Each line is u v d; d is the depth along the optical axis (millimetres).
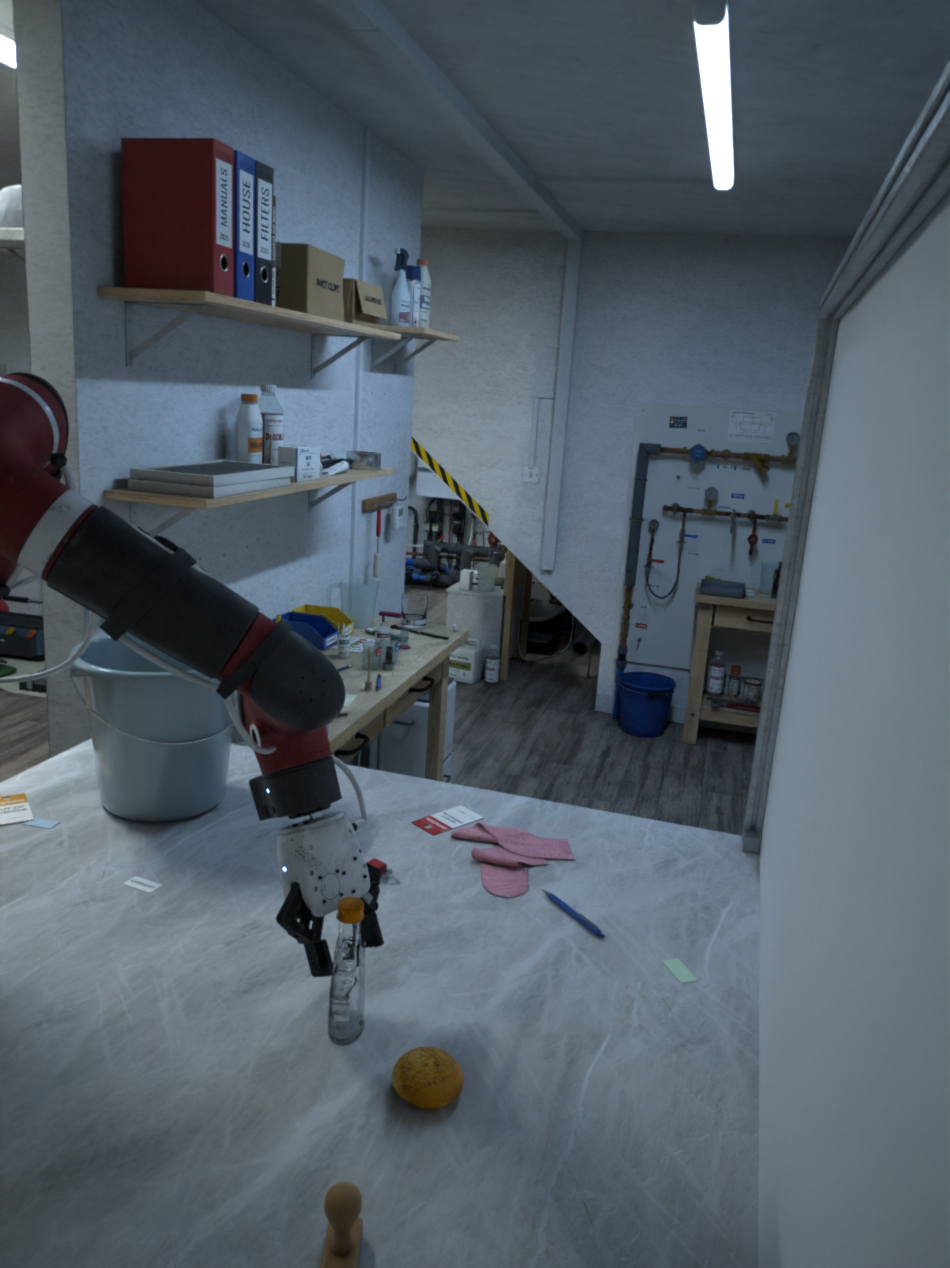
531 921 1335
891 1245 379
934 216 627
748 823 1608
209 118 2155
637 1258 821
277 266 2248
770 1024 1001
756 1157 941
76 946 1208
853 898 583
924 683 461
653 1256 824
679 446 4631
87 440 1889
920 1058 374
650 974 1230
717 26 1836
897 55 2088
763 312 4414
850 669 743
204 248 1835
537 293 4664
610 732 4745
